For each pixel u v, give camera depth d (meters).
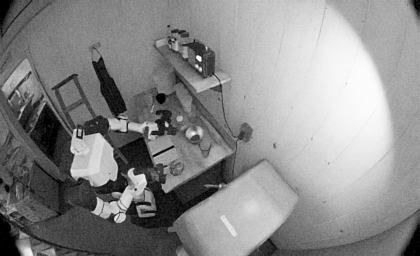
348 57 0.260
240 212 0.553
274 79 0.568
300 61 0.424
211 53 0.712
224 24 0.684
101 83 1.298
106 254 0.827
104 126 0.706
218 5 0.647
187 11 0.948
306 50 0.384
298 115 0.522
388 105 0.172
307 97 0.455
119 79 1.468
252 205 0.571
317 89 0.405
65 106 1.070
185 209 1.553
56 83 0.906
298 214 0.686
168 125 1.168
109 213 0.519
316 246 0.559
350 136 0.328
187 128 1.313
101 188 0.590
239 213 0.550
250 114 0.815
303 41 0.378
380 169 0.214
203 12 0.788
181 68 0.908
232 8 0.580
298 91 0.483
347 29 0.223
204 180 1.615
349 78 0.282
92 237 1.043
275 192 0.612
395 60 0.110
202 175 1.659
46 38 0.561
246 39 0.606
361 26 0.176
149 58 1.558
